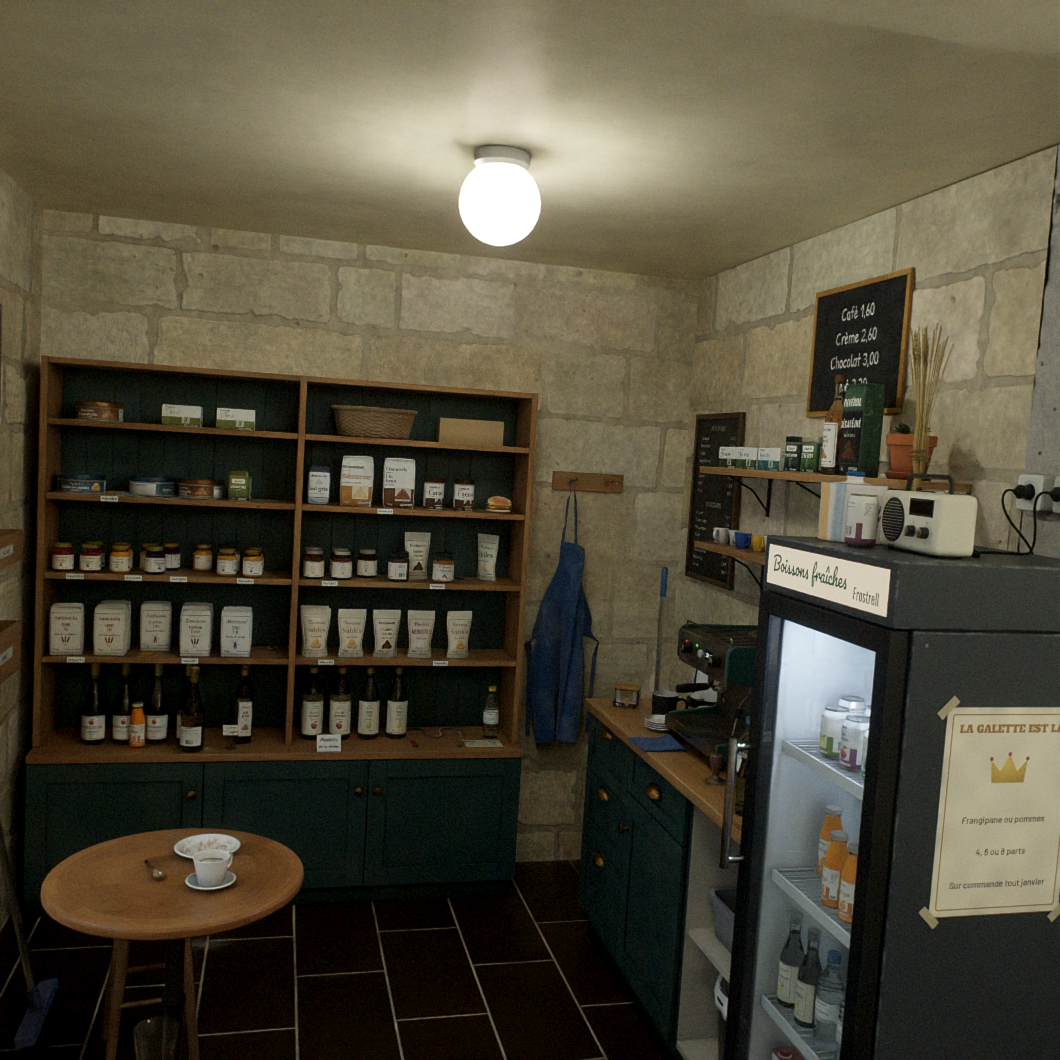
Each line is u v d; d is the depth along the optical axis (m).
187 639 3.903
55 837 3.744
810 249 3.569
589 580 4.537
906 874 2.001
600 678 4.595
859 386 2.945
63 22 2.068
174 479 3.942
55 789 3.729
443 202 3.381
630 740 3.339
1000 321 2.601
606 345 4.458
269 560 4.178
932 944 2.031
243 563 3.946
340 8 1.917
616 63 2.106
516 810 4.155
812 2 1.778
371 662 4.062
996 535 2.587
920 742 1.981
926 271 2.920
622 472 4.527
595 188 3.092
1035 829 2.064
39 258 3.856
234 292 4.069
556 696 4.524
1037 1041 2.116
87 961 3.496
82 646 3.832
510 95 2.330
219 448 4.091
